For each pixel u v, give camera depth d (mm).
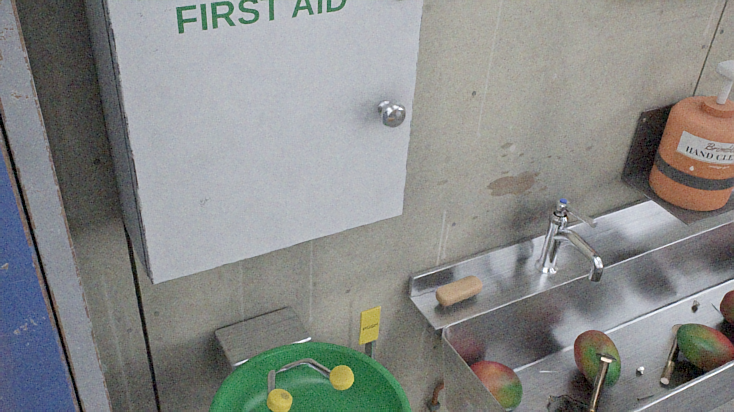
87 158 922
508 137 1284
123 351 1127
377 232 1256
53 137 885
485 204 1356
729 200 1467
